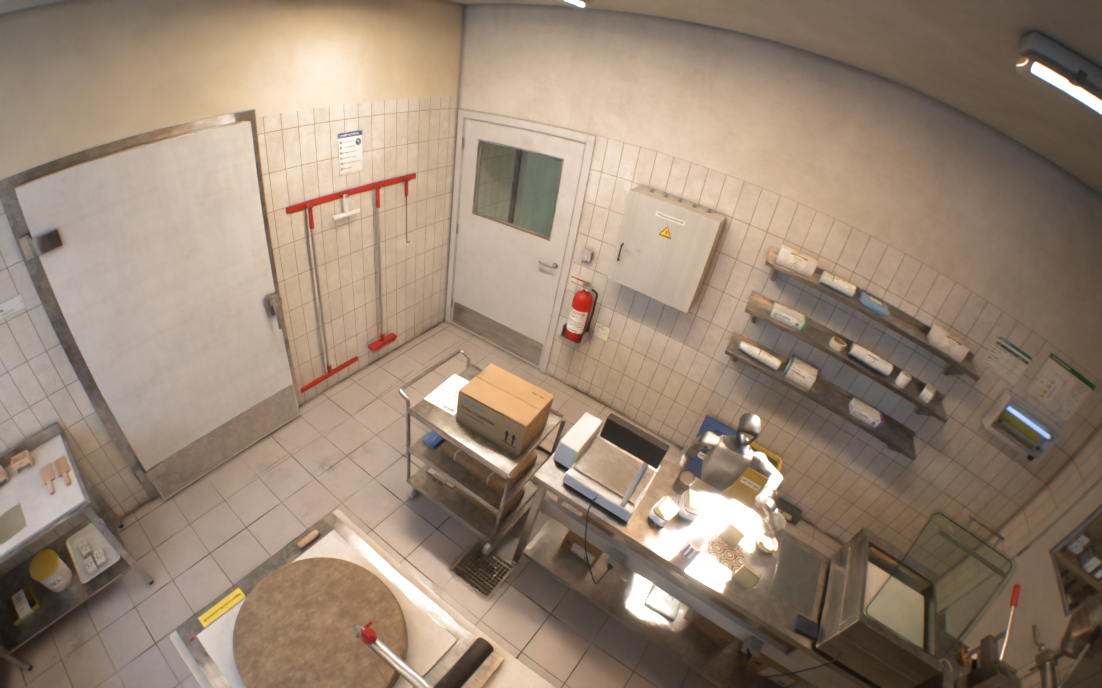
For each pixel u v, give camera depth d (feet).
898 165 5.088
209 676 4.171
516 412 7.147
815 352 7.800
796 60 5.463
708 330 9.427
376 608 4.600
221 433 9.822
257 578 5.187
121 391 7.367
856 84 4.946
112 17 4.391
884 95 4.688
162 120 5.920
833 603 4.661
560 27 8.038
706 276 8.880
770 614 4.966
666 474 6.924
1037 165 3.139
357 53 7.916
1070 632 2.208
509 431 7.209
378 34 7.981
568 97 8.886
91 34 4.316
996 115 2.896
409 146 10.403
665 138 7.989
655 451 5.231
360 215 10.404
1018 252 3.964
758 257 7.864
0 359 5.469
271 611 4.456
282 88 7.218
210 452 9.796
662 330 10.275
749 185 7.303
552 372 13.388
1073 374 3.637
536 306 12.619
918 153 4.722
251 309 8.965
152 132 5.893
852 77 4.932
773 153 6.663
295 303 10.218
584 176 9.660
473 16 9.115
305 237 9.510
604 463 6.633
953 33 1.762
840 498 8.523
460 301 14.587
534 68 8.990
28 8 3.426
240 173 7.262
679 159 8.026
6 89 3.822
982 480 5.671
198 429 9.246
